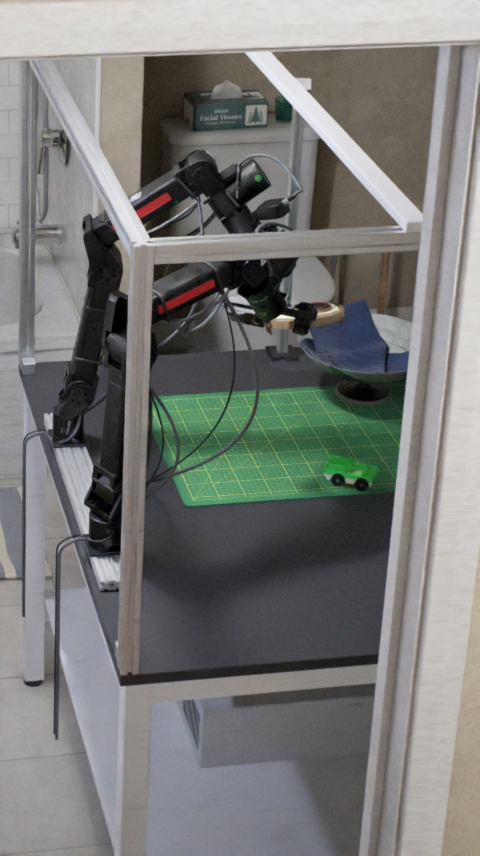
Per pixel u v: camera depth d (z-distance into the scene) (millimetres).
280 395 3851
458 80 1839
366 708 3646
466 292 1877
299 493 3478
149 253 2646
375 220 5881
